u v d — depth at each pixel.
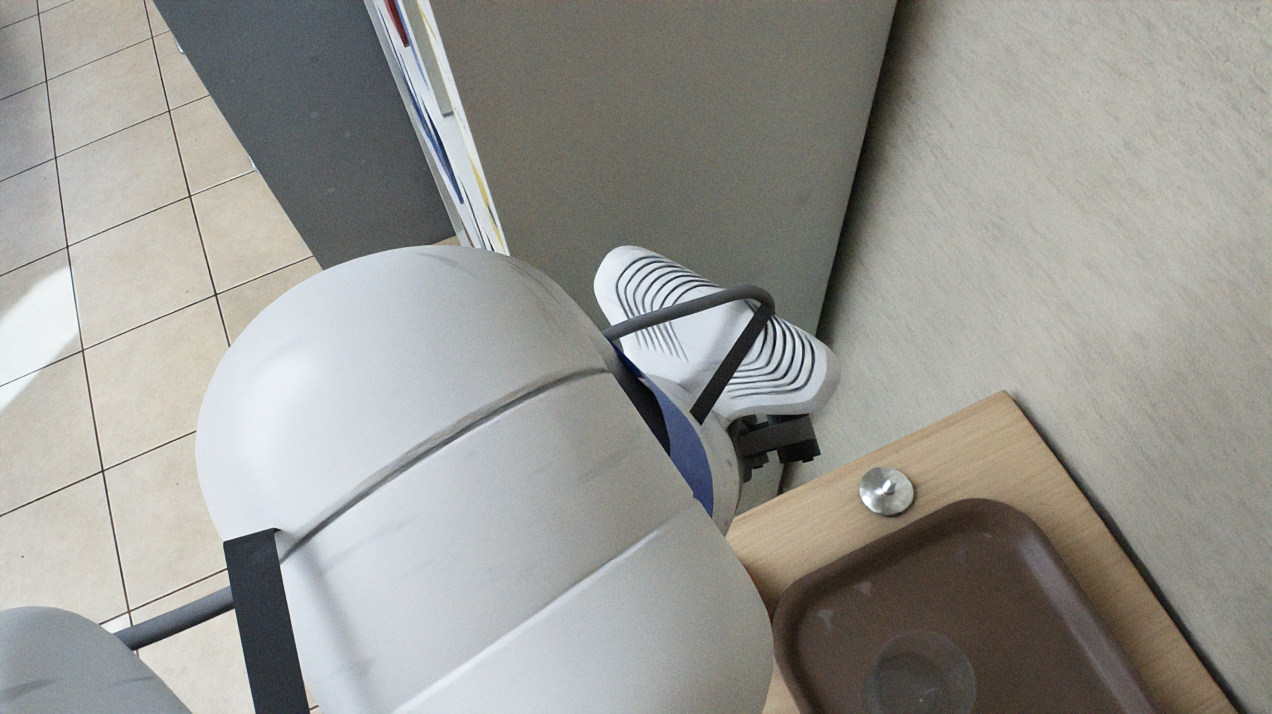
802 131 0.721
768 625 0.145
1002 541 0.664
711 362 0.303
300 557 0.126
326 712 0.134
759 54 0.625
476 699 0.118
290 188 1.656
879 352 0.956
